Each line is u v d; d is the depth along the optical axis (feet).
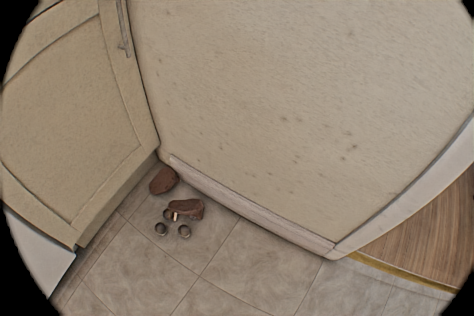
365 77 0.890
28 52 0.731
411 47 0.672
